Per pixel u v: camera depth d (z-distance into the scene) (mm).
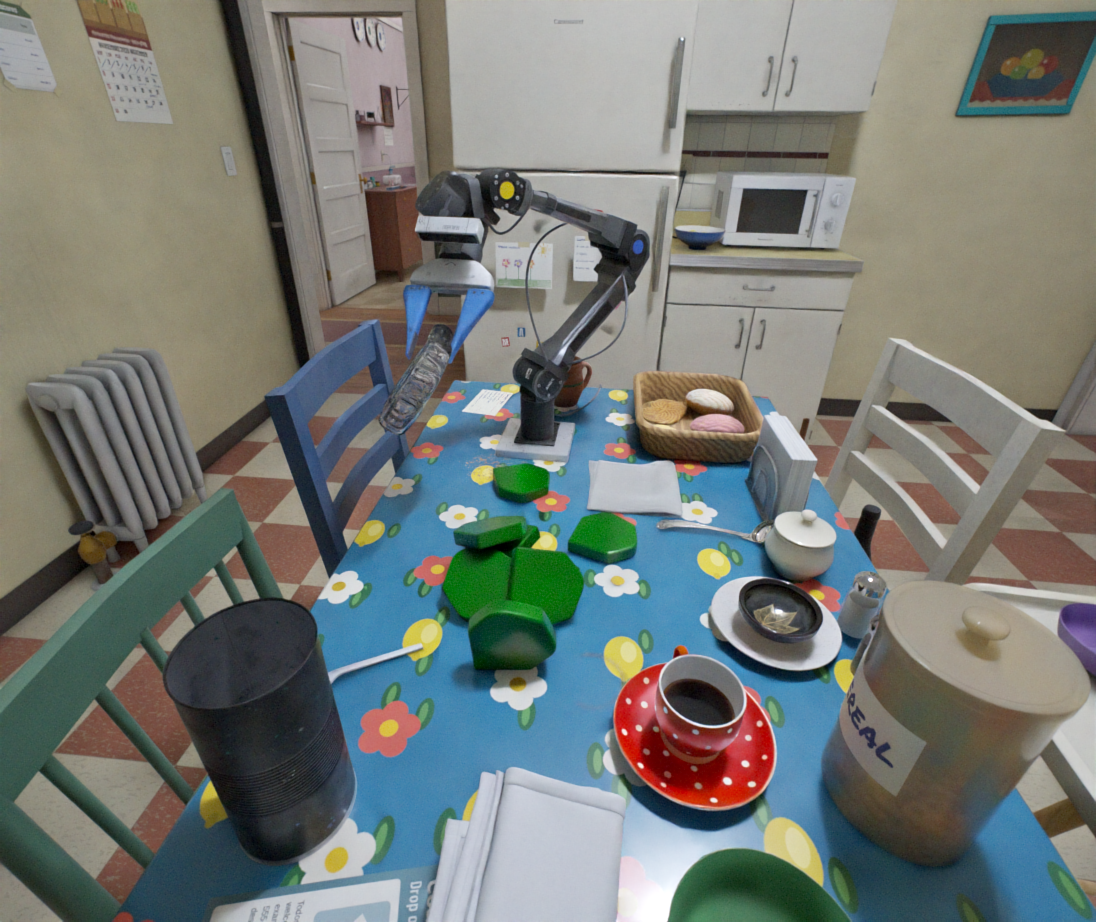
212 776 406
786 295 2154
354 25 5147
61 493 1788
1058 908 437
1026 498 2305
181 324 2259
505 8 1652
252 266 2701
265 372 2866
